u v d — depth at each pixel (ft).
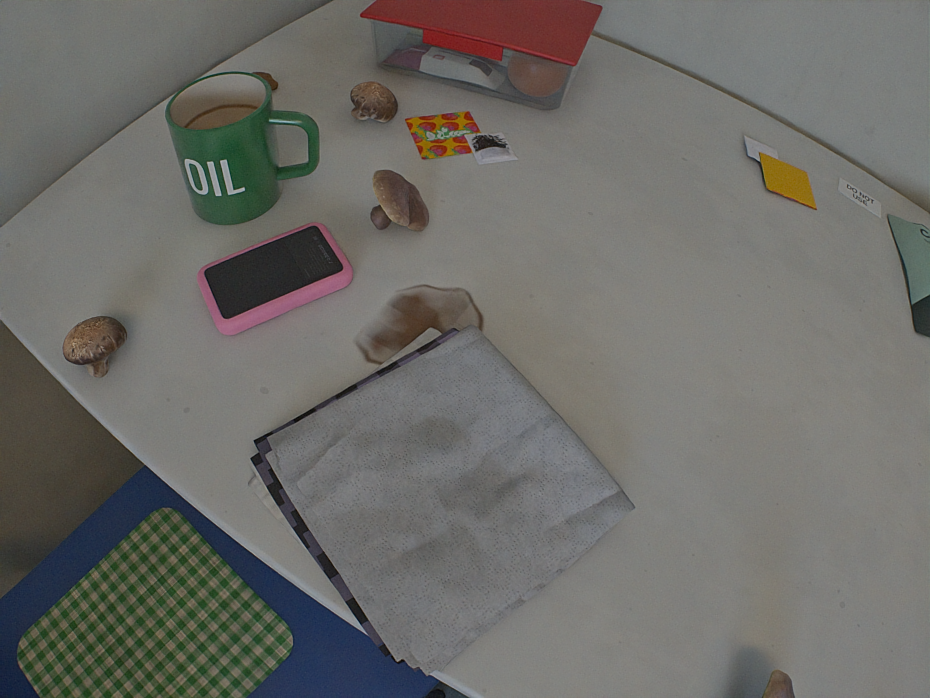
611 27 2.333
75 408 2.349
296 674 1.753
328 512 1.095
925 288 1.573
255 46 2.064
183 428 1.201
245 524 1.104
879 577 1.114
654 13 2.180
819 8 1.769
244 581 1.911
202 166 1.353
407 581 1.036
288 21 2.385
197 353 1.306
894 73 1.758
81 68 1.618
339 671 1.776
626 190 1.736
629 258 1.580
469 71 1.926
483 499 1.137
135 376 1.257
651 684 0.987
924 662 1.003
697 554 1.141
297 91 1.895
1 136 1.477
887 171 2.035
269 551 1.080
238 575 1.920
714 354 1.428
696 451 1.275
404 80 1.967
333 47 2.075
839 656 1.012
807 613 1.069
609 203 1.695
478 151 1.760
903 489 1.245
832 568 1.127
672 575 1.114
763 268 1.616
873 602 1.080
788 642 1.033
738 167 1.878
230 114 1.515
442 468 1.166
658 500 1.205
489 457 1.186
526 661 1.006
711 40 2.128
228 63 1.989
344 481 1.133
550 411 1.198
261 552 1.078
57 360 1.255
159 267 1.434
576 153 1.812
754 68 2.106
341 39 2.113
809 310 1.545
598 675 0.996
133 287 1.393
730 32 2.055
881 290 1.633
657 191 1.750
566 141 1.842
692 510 1.196
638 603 1.079
